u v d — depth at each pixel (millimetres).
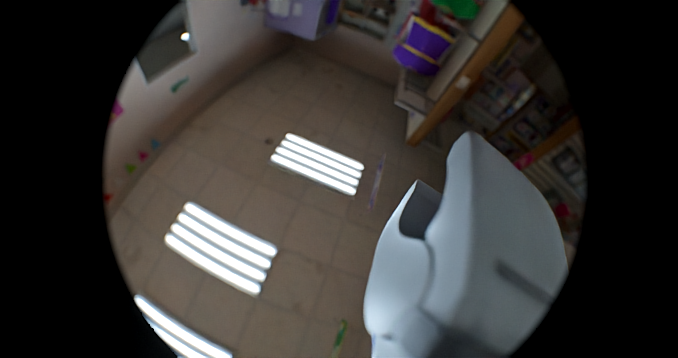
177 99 1858
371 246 2167
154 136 1715
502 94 3374
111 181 1238
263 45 3087
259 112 2730
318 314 1630
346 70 4133
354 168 2589
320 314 1634
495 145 2990
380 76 4235
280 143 2452
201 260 1487
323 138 2809
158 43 2724
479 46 1145
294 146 2495
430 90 2074
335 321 1632
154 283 1233
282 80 3298
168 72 1522
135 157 1513
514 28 883
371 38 3524
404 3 2699
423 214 116
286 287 1687
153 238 1437
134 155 1490
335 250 2029
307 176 2321
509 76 2986
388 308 58
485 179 57
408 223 107
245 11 2111
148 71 2228
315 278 1815
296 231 2016
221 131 2364
